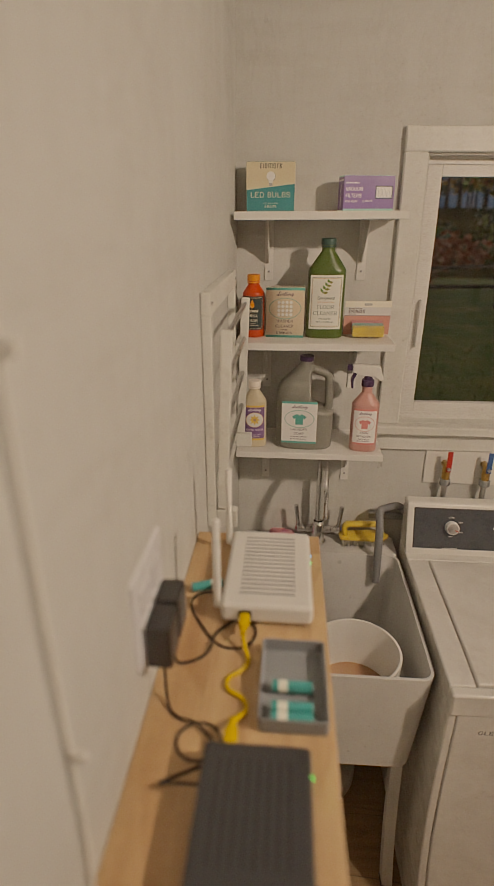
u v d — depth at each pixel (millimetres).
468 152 1378
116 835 491
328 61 1329
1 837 302
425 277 1551
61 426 366
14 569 308
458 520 1643
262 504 1823
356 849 1700
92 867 431
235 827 465
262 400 1511
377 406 1477
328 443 1541
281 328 1470
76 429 392
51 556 357
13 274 298
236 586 773
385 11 1282
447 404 1687
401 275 1490
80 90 380
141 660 580
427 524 1653
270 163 1352
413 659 1432
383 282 1517
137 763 558
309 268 1418
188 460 845
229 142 1268
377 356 1597
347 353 1601
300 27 1307
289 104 1373
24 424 315
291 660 689
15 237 299
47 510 349
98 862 468
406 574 1649
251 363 1637
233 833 460
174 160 691
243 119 1394
